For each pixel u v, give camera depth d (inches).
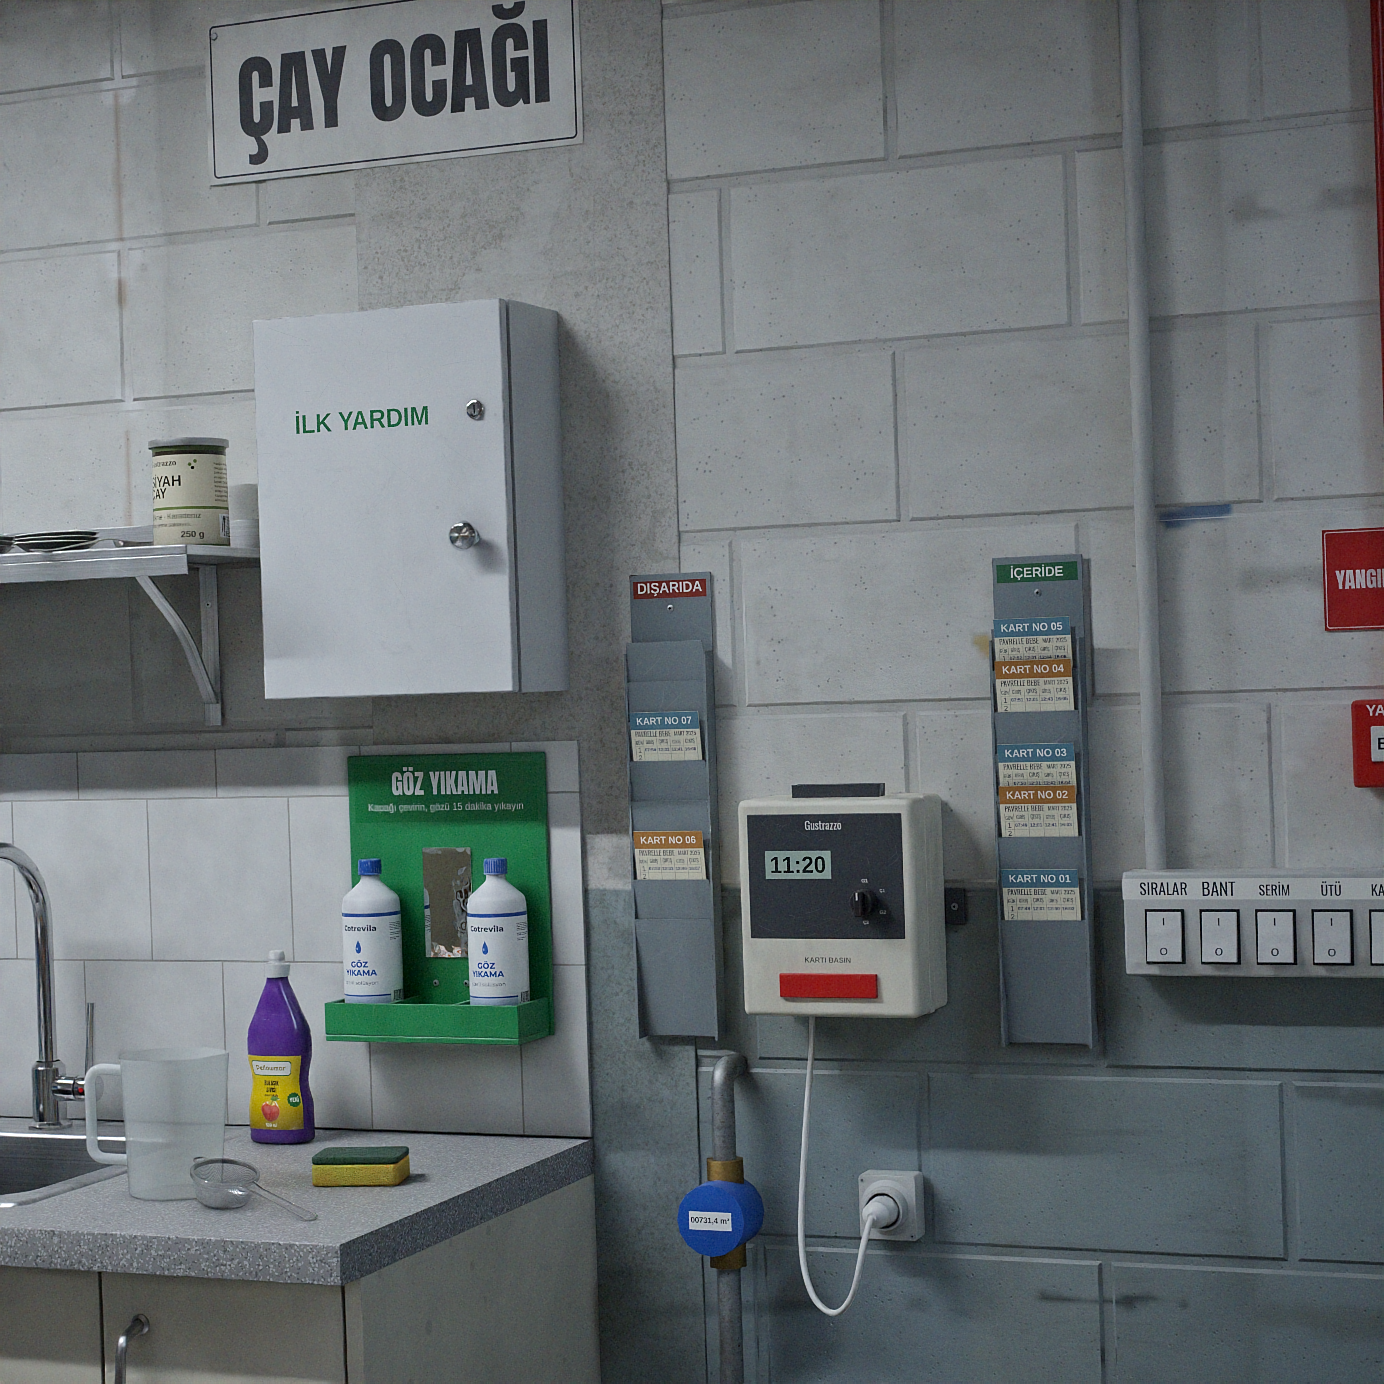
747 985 117.46
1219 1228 114.73
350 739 129.62
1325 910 111.06
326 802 129.70
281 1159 122.31
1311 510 112.89
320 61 129.42
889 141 119.37
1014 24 117.11
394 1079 128.61
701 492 122.81
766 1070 122.20
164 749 133.48
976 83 117.76
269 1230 106.44
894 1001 115.00
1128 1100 116.10
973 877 118.44
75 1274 109.57
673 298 123.15
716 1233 119.10
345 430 122.64
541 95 125.20
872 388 119.74
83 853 134.80
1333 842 112.73
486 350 119.98
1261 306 113.44
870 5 119.46
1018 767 116.24
